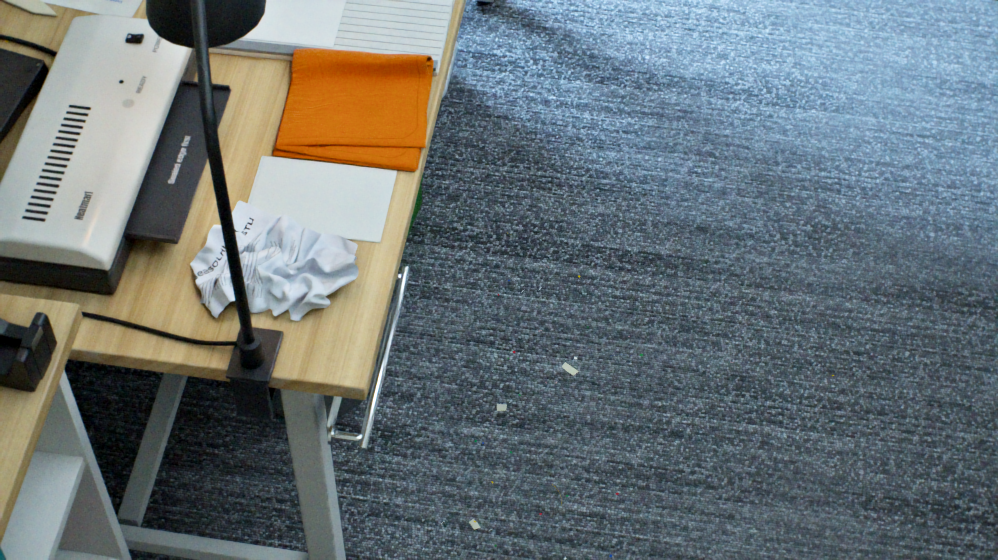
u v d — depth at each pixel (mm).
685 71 3228
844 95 3198
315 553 2367
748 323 2889
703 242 2989
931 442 2755
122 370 2819
